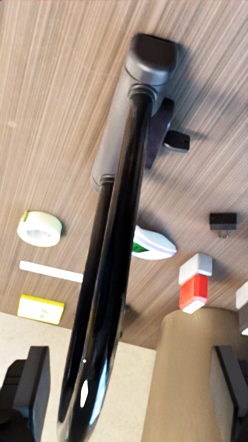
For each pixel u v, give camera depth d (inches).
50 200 24.73
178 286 30.47
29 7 16.10
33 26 16.67
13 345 59.30
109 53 17.18
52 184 23.64
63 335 61.99
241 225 24.48
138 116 15.30
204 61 16.97
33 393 6.32
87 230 26.56
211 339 30.50
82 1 15.70
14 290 33.83
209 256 27.17
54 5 15.94
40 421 6.66
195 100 18.41
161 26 16.08
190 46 16.56
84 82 18.35
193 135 19.88
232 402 6.20
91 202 24.44
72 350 15.86
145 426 30.50
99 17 16.09
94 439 56.85
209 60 16.91
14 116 20.24
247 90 17.75
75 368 15.43
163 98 17.23
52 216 25.79
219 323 31.28
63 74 18.17
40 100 19.35
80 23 16.35
